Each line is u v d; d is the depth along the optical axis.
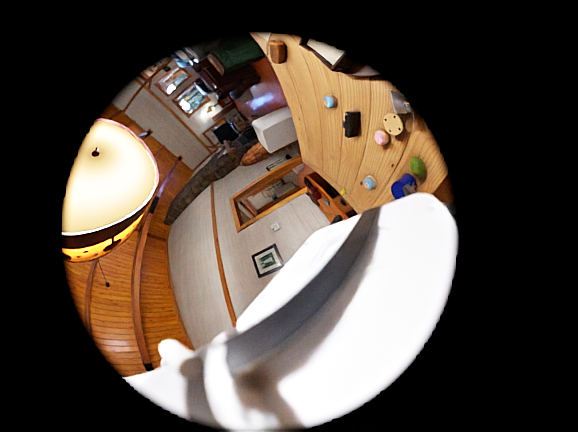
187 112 2.753
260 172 2.407
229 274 1.812
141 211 0.360
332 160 0.573
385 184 0.280
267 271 1.522
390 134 0.122
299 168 2.624
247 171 2.666
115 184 0.204
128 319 0.880
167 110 2.118
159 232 3.586
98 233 0.126
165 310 1.890
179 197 3.718
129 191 0.283
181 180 4.836
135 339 0.700
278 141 1.428
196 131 3.754
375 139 0.181
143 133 2.036
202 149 4.732
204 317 1.719
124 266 1.569
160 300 1.981
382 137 0.149
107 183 0.161
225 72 0.529
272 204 4.233
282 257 1.521
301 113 0.473
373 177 0.332
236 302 1.569
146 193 0.386
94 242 0.117
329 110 0.289
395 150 0.144
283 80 0.291
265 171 2.343
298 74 0.192
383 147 0.188
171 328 1.629
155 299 1.870
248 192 2.457
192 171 5.499
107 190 0.165
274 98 1.240
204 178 3.152
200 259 2.299
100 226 0.136
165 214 3.935
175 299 2.303
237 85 0.923
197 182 3.153
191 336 1.678
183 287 2.300
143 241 1.737
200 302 1.890
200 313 1.794
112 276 1.084
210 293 1.854
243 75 0.756
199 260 2.305
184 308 2.054
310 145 0.685
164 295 2.204
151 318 1.401
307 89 0.260
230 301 1.592
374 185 0.341
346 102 0.179
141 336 0.729
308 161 0.895
